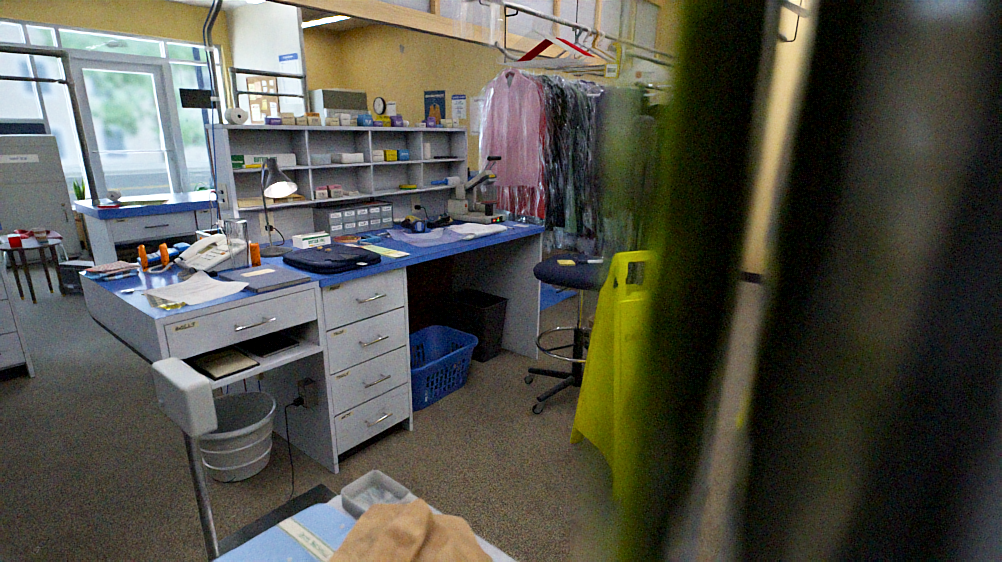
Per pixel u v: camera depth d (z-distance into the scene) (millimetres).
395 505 1158
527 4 3429
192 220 3443
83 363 3119
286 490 2051
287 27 5930
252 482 2094
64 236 5417
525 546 1790
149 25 6101
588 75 5591
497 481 2121
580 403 2278
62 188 5328
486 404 2717
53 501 1969
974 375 163
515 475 2160
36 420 2509
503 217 3109
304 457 2258
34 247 4036
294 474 2146
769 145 4648
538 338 2747
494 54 6297
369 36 7616
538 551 1770
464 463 2233
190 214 3427
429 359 3056
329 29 7880
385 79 7606
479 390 2863
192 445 1351
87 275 1885
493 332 3186
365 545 1033
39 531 1822
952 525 170
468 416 2601
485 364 3182
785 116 4520
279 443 2356
